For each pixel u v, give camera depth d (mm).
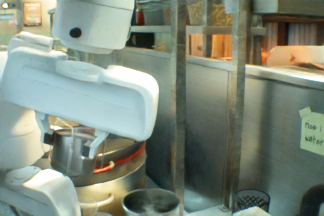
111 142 899
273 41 4797
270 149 790
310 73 728
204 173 1074
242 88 794
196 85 1068
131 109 392
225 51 4732
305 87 676
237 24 758
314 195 248
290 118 723
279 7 844
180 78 716
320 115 645
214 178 1024
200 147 1082
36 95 403
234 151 822
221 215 835
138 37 2050
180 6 683
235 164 833
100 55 2003
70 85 397
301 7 880
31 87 401
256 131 831
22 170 529
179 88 719
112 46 369
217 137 990
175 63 706
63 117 407
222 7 1188
